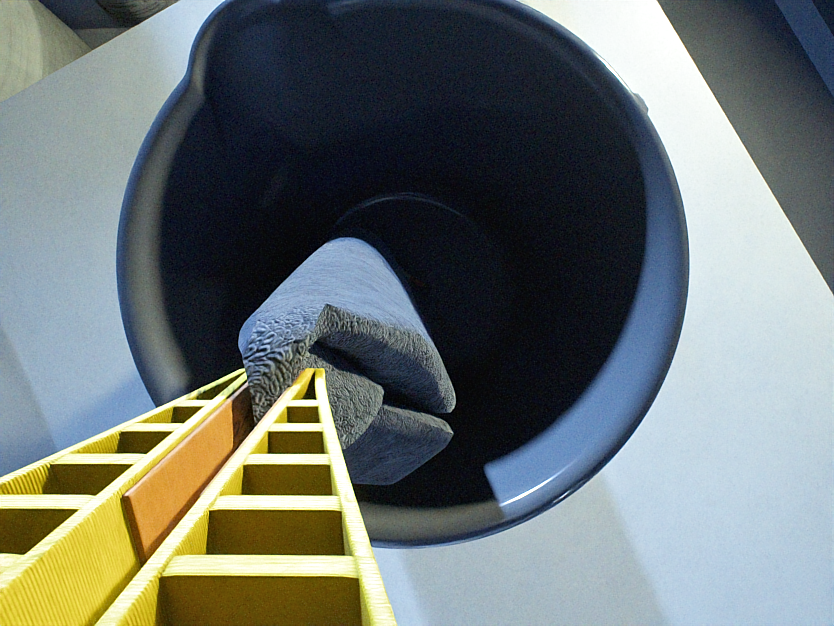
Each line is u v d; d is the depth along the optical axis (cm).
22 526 5.1
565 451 27.6
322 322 10.0
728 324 51.3
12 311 49.1
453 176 45.7
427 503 28.0
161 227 27.2
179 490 6.4
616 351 29.5
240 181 33.2
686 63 51.6
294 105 32.2
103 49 49.7
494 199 45.0
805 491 51.3
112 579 5.1
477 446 33.9
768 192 51.6
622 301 30.3
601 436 26.5
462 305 50.0
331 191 45.2
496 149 38.2
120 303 25.6
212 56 26.5
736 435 51.2
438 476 31.1
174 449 6.4
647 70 51.4
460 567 50.1
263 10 26.6
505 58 29.1
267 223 39.1
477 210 48.9
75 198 49.5
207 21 25.8
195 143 27.6
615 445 26.1
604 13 51.4
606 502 50.7
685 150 51.4
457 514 26.5
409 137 40.4
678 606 50.7
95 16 129.7
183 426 6.9
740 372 51.3
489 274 50.1
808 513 51.3
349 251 23.7
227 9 25.9
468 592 50.1
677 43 51.6
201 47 25.8
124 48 49.8
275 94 30.9
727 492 51.0
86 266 49.4
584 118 29.0
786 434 51.3
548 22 26.4
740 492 51.1
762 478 51.2
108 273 49.4
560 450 28.0
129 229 25.6
